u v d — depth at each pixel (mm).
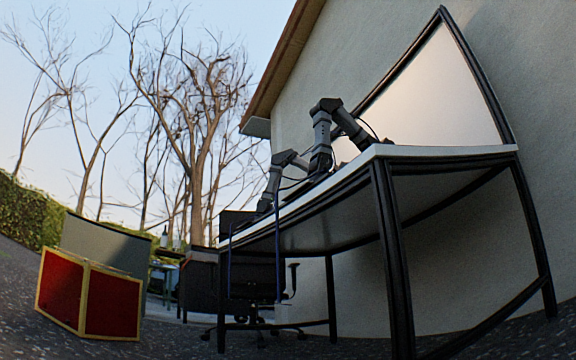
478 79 1113
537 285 307
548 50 921
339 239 1241
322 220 942
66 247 1625
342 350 733
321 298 1479
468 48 1251
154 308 2135
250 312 1313
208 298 1832
